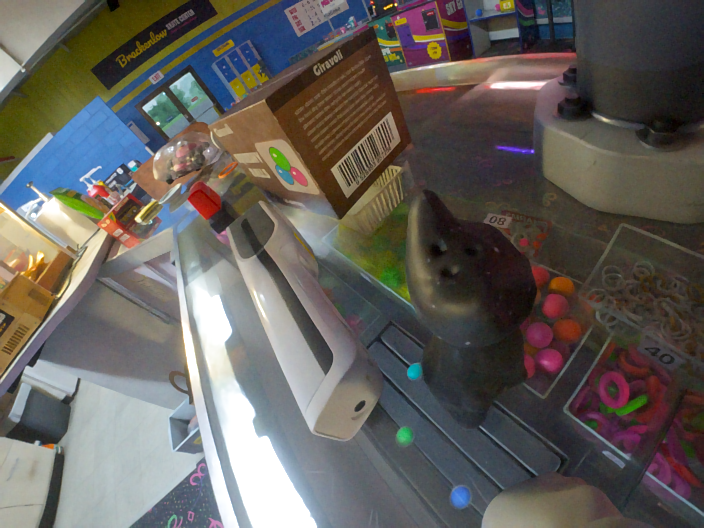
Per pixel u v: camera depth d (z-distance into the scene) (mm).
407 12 2778
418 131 2344
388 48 3663
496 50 2861
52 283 782
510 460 178
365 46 228
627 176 119
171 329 1178
